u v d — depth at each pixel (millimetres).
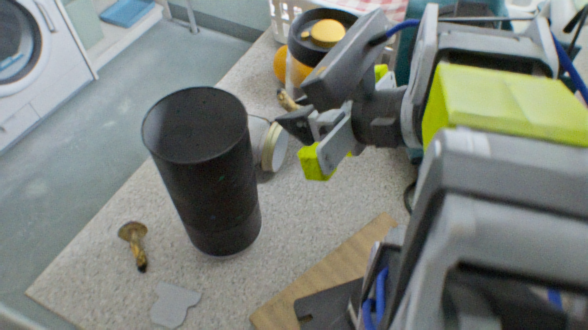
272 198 571
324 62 336
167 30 2337
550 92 202
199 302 482
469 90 195
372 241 511
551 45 255
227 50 2223
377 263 290
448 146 135
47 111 1885
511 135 163
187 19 2367
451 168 124
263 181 589
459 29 297
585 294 139
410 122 340
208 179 379
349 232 538
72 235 1539
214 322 468
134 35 2265
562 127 166
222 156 365
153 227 543
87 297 486
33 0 1590
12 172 1720
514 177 122
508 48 238
